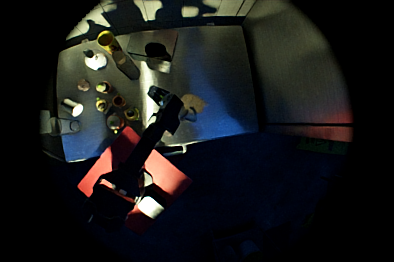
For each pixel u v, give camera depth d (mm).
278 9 492
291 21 450
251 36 736
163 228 1575
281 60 560
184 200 1600
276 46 569
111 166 641
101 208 258
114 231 248
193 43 716
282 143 1746
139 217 663
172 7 648
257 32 675
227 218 1676
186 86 718
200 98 728
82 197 1442
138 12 636
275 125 683
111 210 263
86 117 656
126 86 679
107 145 673
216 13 738
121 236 1510
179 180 685
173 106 398
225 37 738
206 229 1644
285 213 1791
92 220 254
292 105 549
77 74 642
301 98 497
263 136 1707
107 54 661
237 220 1695
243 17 793
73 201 1425
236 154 1667
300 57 461
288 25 472
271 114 698
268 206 1748
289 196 1789
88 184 627
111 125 596
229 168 1660
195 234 1628
